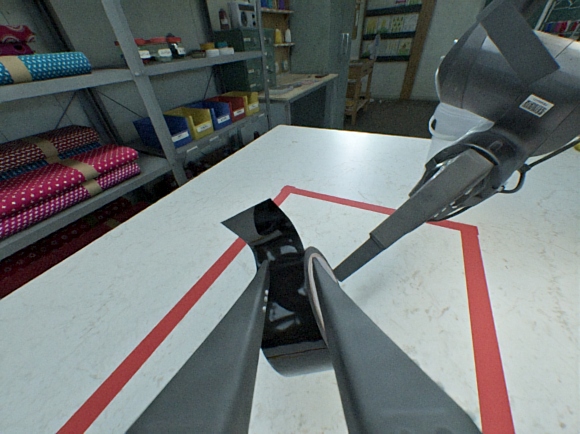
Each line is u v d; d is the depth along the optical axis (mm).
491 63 269
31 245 914
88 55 1061
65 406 282
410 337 322
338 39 2503
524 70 252
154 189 1527
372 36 4630
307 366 158
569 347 301
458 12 3947
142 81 829
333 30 2324
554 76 239
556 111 245
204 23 1512
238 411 68
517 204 542
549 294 360
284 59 2457
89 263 471
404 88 4876
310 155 835
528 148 284
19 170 800
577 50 233
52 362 323
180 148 1154
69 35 990
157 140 1137
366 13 4471
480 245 448
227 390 71
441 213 353
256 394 280
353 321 98
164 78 1396
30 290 426
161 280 426
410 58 4547
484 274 396
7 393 297
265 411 267
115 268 456
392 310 355
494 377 280
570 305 345
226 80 1760
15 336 357
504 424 247
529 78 251
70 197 751
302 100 2758
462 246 449
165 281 424
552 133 259
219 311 370
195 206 615
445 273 402
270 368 302
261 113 1611
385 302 366
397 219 184
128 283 425
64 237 963
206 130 1280
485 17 270
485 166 195
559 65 237
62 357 328
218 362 81
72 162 814
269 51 1809
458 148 293
